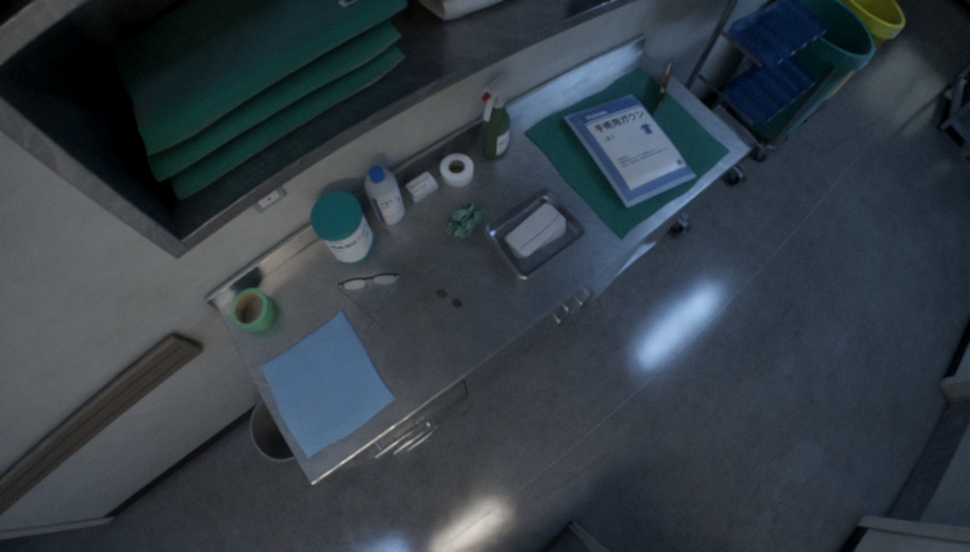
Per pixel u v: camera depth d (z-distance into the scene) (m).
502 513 1.585
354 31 0.368
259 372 0.920
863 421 1.684
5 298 0.515
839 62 1.423
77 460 1.002
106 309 0.718
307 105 0.411
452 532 1.557
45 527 1.111
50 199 0.480
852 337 1.830
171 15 0.379
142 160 0.385
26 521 1.005
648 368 1.783
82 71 0.318
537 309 0.980
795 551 1.496
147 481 1.472
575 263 1.019
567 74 1.150
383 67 0.437
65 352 0.704
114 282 0.688
